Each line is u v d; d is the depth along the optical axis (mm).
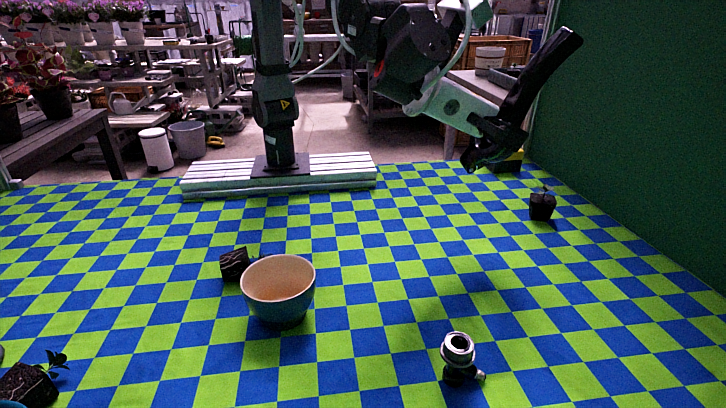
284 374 434
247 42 5272
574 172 828
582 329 488
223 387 420
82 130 1391
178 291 558
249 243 665
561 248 644
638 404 398
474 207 771
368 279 578
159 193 839
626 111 681
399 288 559
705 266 562
